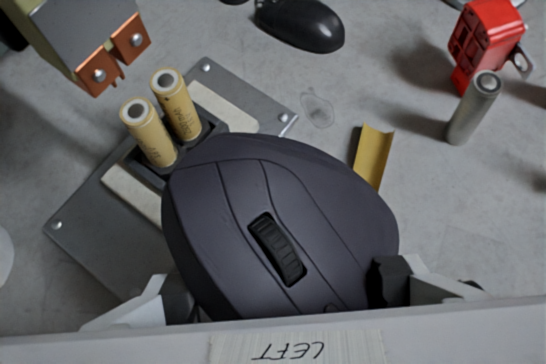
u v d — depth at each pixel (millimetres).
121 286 293
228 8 386
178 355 96
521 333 93
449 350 90
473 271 293
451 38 321
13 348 104
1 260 296
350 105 344
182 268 140
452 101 341
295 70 358
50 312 296
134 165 300
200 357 95
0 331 293
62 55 172
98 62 188
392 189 317
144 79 362
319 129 338
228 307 131
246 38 373
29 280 305
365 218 157
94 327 124
